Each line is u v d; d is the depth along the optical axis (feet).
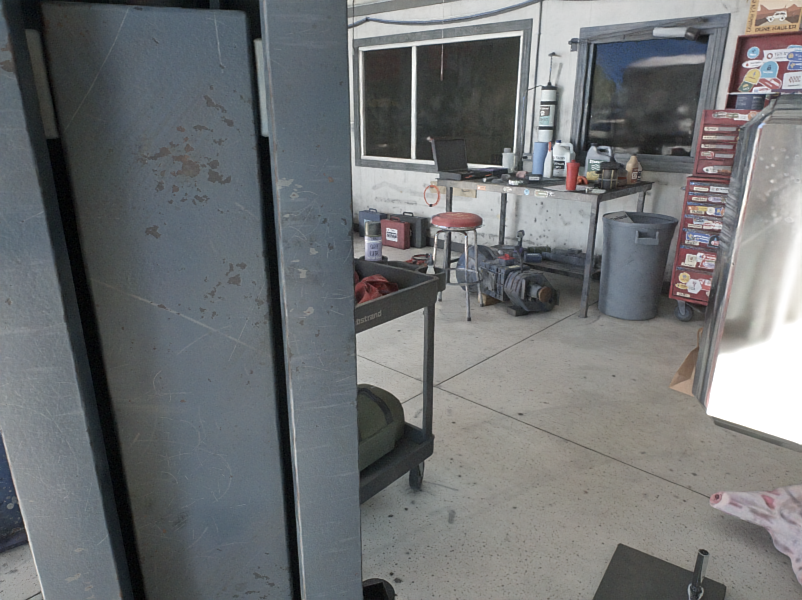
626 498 7.071
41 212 1.399
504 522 6.650
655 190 14.627
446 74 30.808
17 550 6.204
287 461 2.795
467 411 9.113
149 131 1.546
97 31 1.442
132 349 1.711
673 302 14.377
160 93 1.526
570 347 11.606
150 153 1.563
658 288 12.981
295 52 1.459
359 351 11.380
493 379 10.206
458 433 8.488
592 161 13.859
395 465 6.417
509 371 10.523
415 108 19.414
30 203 1.387
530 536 6.432
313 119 1.522
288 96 1.486
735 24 12.646
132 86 1.502
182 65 1.521
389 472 6.380
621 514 6.789
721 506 6.430
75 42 1.436
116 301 1.655
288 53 1.455
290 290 1.648
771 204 0.867
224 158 1.623
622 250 12.703
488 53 30.032
